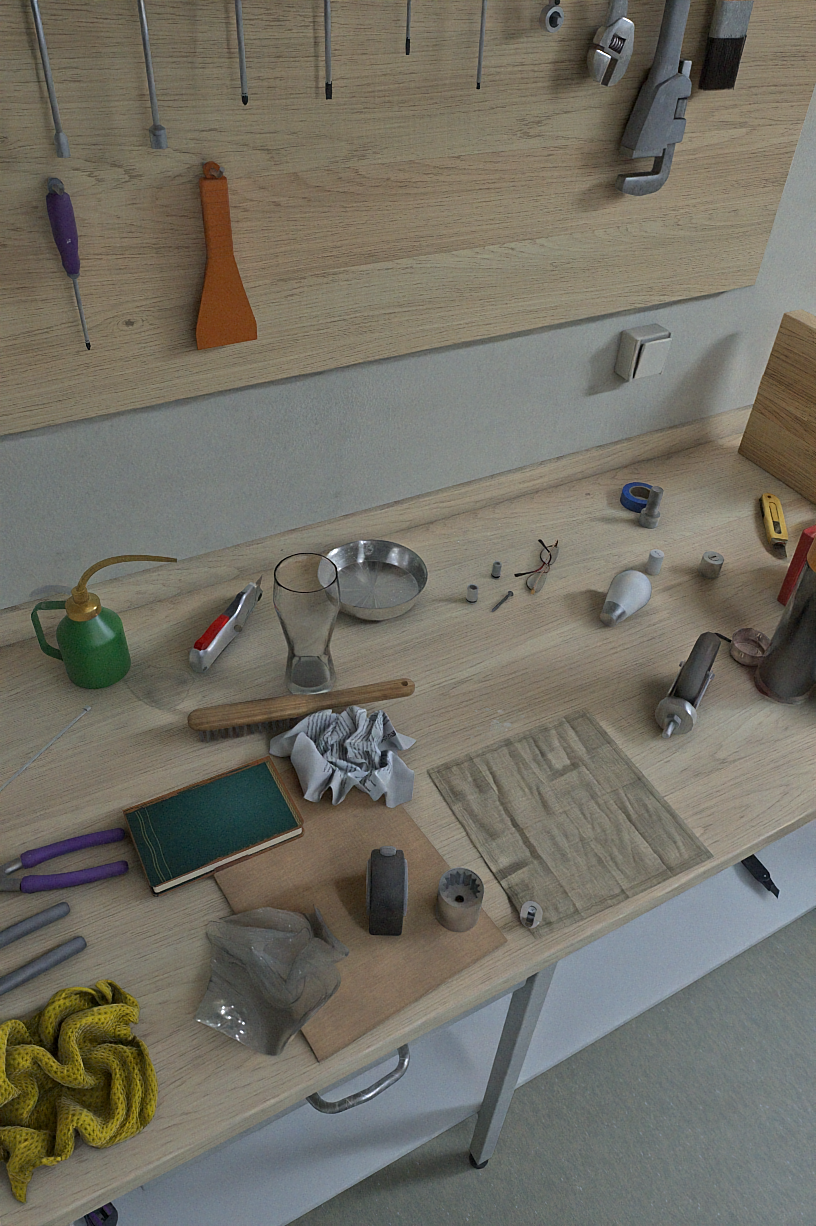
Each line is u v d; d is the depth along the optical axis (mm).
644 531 1378
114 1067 725
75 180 826
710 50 1045
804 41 1134
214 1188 1268
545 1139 1536
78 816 940
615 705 1097
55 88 773
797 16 1105
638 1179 1495
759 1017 1715
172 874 865
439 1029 981
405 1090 1382
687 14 993
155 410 1043
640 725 1074
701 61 1078
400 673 1122
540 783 999
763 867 1687
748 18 1035
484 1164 1493
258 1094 741
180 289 939
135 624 1167
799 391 1418
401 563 1261
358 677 1113
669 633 1202
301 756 968
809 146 1291
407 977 820
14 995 794
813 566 978
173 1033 776
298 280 998
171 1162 711
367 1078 1393
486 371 1255
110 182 842
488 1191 1472
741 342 1489
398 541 1329
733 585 1287
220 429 1102
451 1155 1510
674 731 1062
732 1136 1552
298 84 870
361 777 974
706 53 1051
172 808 923
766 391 1476
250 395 1093
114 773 984
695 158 1165
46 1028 740
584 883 906
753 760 1041
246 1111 731
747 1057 1656
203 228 911
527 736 1051
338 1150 1314
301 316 1028
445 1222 1435
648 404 1470
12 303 865
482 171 1026
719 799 996
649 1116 1571
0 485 1006
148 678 1095
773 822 975
